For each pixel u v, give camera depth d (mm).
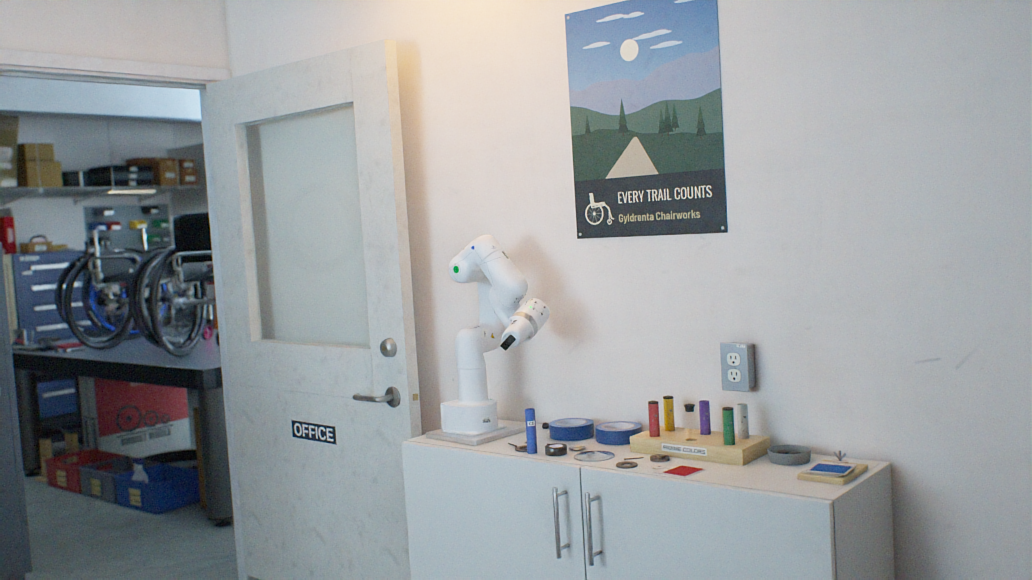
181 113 7992
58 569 4568
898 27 2096
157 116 7831
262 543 3552
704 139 2408
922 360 2126
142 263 5668
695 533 2120
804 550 1963
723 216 2394
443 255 3009
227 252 3533
